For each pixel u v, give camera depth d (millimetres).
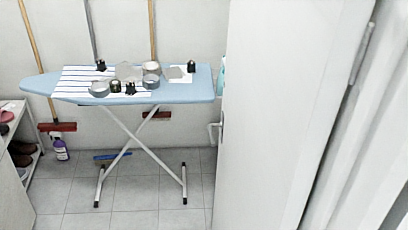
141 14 2128
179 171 2654
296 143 628
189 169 2672
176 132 2743
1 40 2168
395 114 420
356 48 486
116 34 2197
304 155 614
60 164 2665
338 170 543
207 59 2355
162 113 2542
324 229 626
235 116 1214
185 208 2411
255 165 944
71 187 2509
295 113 628
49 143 2721
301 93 596
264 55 820
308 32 558
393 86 423
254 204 970
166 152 2795
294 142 638
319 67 522
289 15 643
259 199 911
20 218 2030
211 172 2657
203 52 2320
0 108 2347
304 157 617
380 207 482
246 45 1007
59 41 2199
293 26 625
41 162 2673
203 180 2598
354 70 502
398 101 414
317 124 570
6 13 2065
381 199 471
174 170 2660
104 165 2644
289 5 642
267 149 820
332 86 524
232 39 1226
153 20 2157
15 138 2666
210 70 2090
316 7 526
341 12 451
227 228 1481
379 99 446
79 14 2100
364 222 503
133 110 2579
